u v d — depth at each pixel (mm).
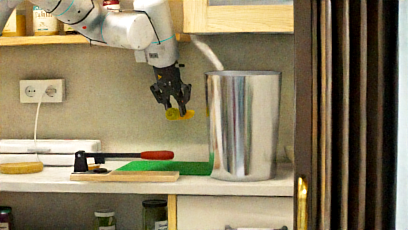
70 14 2122
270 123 2213
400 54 734
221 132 2216
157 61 2271
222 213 2215
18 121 2741
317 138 859
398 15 736
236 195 2212
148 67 2646
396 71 759
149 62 2293
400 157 745
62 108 2710
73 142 2615
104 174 2277
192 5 2285
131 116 2675
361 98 767
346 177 777
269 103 2197
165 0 2216
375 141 788
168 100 2393
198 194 2202
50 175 2387
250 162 2211
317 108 852
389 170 821
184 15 2293
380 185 773
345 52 763
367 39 834
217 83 2192
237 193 2183
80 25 2166
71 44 2678
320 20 821
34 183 2273
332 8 813
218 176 2255
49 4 2073
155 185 2217
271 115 2211
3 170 2418
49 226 2769
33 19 2509
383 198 825
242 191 2180
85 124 2704
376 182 781
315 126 844
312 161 849
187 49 2618
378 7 754
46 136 2731
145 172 2306
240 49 2591
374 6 781
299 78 822
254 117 2185
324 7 775
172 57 2273
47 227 2770
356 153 805
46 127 2727
